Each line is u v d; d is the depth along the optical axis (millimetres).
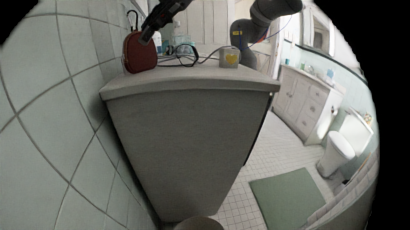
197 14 854
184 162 354
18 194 60
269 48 1765
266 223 705
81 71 164
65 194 129
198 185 449
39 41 60
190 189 465
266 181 937
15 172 61
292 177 921
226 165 379
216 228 571
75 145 160
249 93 221
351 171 634
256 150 1202
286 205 761
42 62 79
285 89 1348
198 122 266
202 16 880
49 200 100
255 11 313
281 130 1423
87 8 116
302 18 622
